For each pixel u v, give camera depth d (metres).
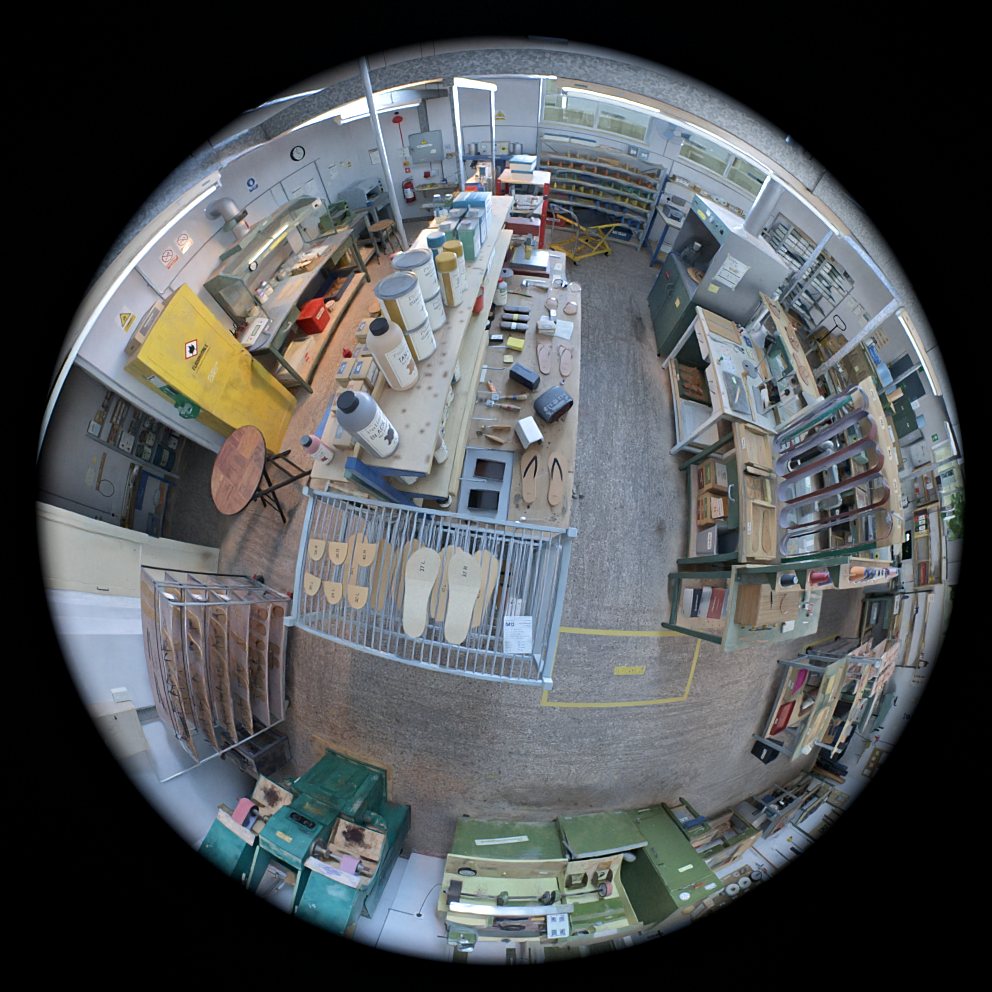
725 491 1.956
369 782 1.587
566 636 2.152
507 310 1.658
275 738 1.709
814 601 1.277
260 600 1.760
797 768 1.380
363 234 2.861
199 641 0.990
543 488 1.462
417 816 1.708
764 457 1.514
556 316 1.664
